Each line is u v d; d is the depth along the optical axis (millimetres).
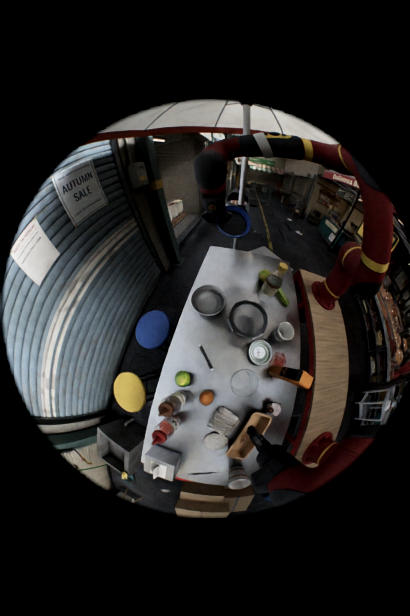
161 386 358
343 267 294
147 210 1036
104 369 948
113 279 987
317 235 2936
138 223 1037
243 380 365
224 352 415
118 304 1131
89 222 489
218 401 334
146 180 680
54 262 315
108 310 997
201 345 425
